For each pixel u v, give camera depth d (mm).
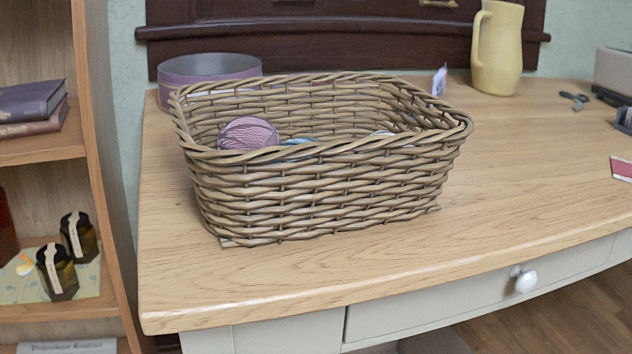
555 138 759
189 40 922
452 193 558
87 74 610
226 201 410
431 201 499
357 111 639
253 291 387
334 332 486
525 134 766
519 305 1456
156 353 1171
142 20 889
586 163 665
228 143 516
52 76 844
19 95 690
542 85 1126
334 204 446
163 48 912
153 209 499
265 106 593
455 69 1164
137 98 956
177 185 552
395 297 489
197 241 449
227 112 580
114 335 1158
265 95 595
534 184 589
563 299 1470
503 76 954
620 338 1257
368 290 409
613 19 1269
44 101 658
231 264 419
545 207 532
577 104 966
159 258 420
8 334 1052
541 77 1218
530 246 462
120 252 800
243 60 893
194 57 891
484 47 958
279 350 474
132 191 1040
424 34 1076
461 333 1349
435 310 521
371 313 488
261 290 389
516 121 829
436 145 447
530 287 515
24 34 786
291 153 388
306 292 391
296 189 417
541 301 1469
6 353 1026
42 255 763
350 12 1072
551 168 639
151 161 610
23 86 743
